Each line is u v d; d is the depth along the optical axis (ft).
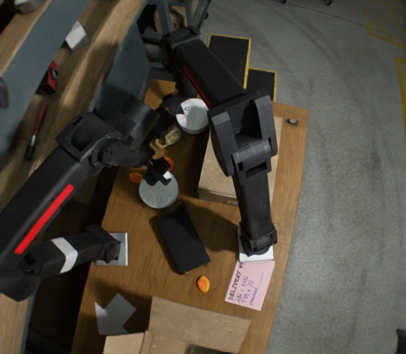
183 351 2.032
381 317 4.107
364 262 4.439
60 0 1.508
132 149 1.381
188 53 1.376
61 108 1.904
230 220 2.364
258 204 1.547
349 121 5.254
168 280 2.233
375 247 4.504
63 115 1.954
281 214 2.363
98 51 2.179
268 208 1.617
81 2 1.739
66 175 1.047
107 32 2.215
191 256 2.211
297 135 2.572
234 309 2.145
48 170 1.046
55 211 1.093
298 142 2.551
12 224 0.948
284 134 2.579
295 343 4.095
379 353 3.894
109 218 2.399
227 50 3.911
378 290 4.266
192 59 1.340
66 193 1.105
